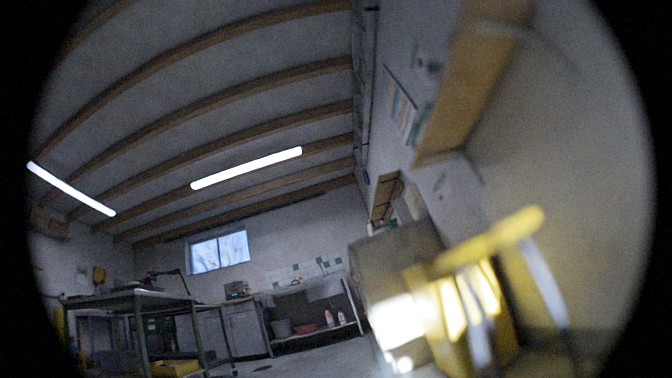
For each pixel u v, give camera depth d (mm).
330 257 3537
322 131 2873
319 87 2234
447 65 504
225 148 2344
